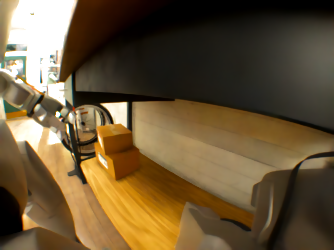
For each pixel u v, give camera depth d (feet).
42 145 4.122
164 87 0.211
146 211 1.670
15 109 7.416
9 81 0.402
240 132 1.685
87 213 1.957
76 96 0.967
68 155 3.876
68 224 0.669
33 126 6.126
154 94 0.232
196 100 0.175
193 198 1.997
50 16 5.275
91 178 2.192
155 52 0.209
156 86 0.224
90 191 2.565
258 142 1.507
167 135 2.783
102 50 0.384
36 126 6.210
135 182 2.307
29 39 6.391
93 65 0.475
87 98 1.059
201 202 1.901
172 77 0.195
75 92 0.949
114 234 1.670
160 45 0.197
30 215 0.404
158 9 0.181
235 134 1.746
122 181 2.281
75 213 1.863
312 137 0.938
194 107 2.181
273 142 1.348
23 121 6.851
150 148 3.326
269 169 1.413
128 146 2.513
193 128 2.278
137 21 0.228
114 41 0.311
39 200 0.461
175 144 2.664
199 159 2.298
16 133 4.606
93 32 0.263
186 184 2.369
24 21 3.597
